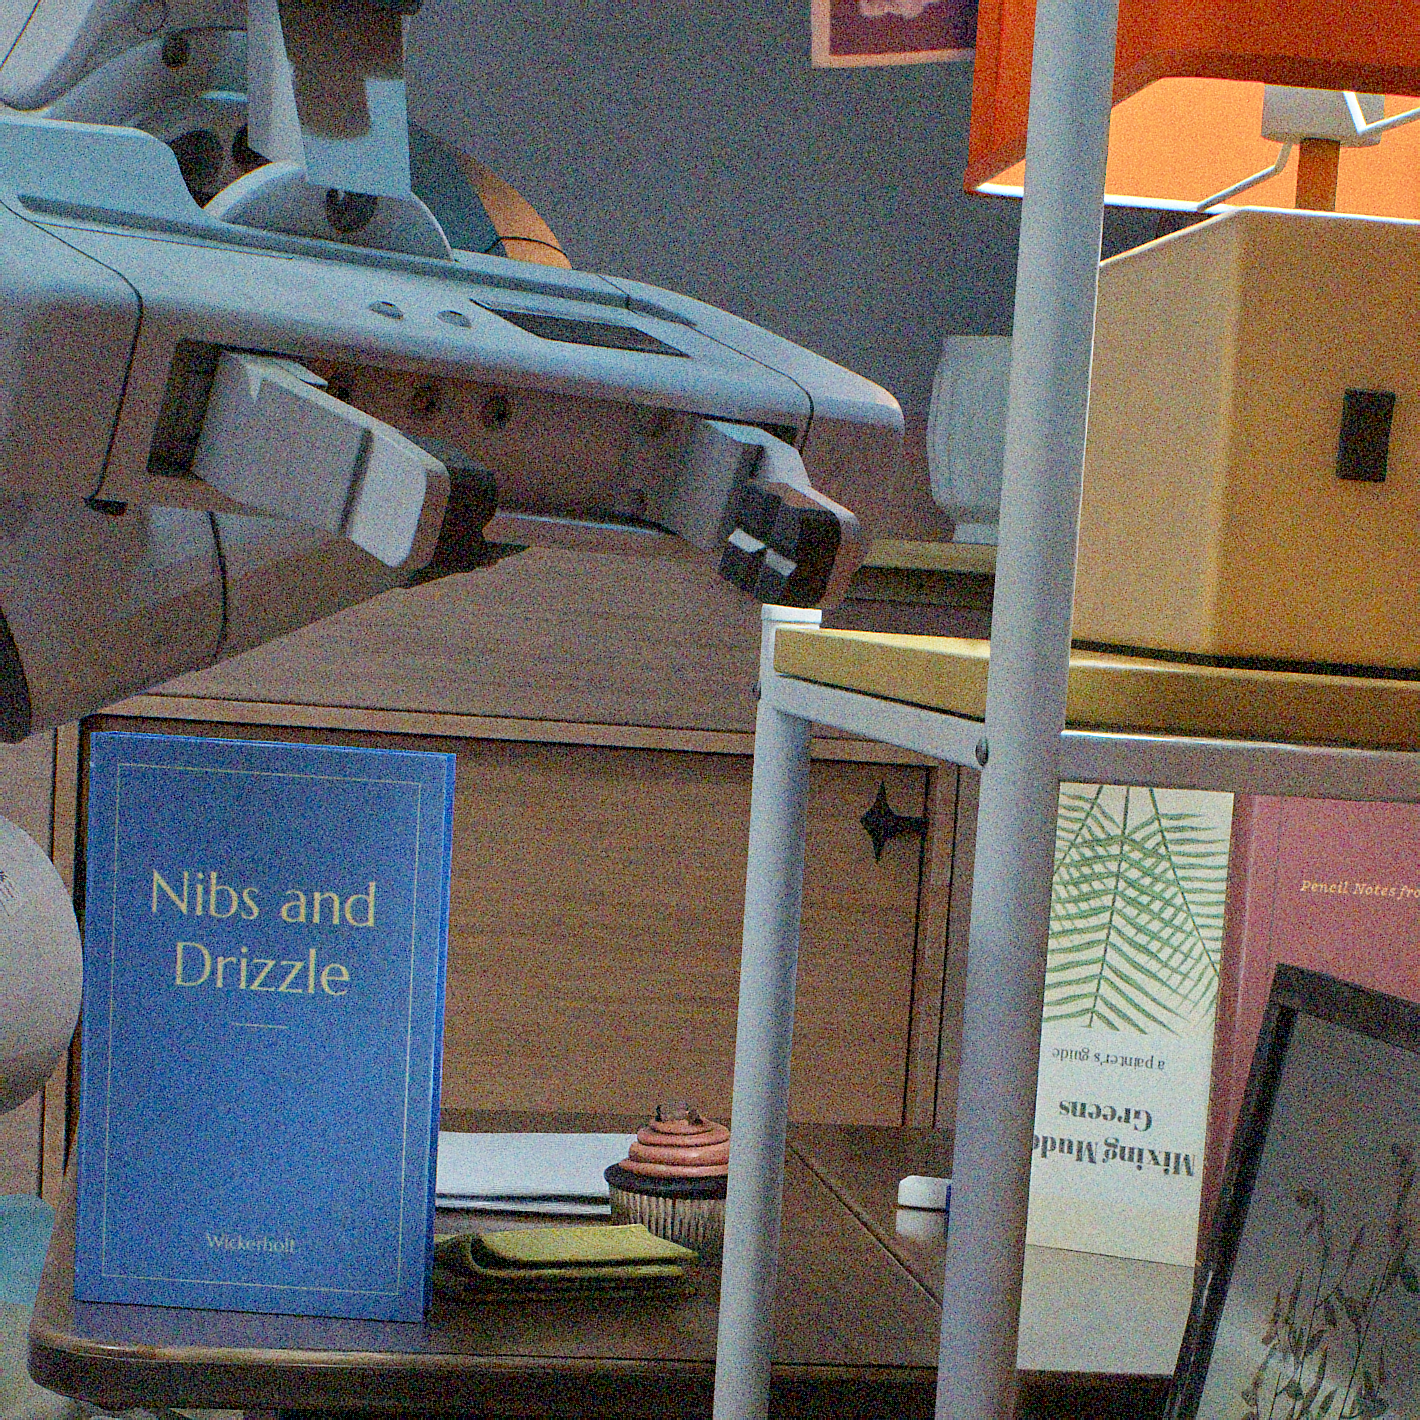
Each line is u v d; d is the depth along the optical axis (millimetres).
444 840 1462
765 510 666
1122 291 1178
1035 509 933
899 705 1092
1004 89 1223
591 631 2758
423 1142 1454
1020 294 930
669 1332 1480
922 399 2758
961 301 2678
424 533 609
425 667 2741
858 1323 1523
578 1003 2832
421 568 614
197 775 1433
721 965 2845
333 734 2768
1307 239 1032
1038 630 938
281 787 1433
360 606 2726
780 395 705
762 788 1343
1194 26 980
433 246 711
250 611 844
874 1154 1982
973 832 2831
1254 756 956
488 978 2817
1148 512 1124
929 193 2592
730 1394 1376
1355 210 1327
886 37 1323
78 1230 1464
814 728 2797
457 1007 2817
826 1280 1613
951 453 2619
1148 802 1690
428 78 2481
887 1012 2873
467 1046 2823
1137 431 1146
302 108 687
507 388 673
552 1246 1556
